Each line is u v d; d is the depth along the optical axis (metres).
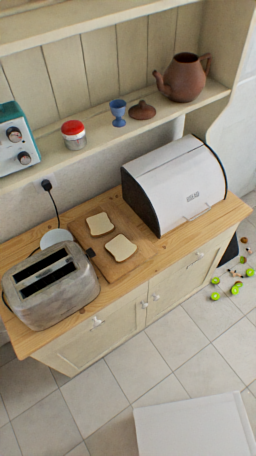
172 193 1.005
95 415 1.481
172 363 1.615
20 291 0.762
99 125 0.806
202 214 1.055
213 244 1.233
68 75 0.748
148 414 0.842
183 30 0.847
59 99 0.782
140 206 1.055
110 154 1.099
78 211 1.154
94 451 1.393
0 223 1.028
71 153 0.740
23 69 0.675
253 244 2.052
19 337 0.872
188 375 1.576
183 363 1.613
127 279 0.973
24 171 0.707
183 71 0.778
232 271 1.917
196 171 1.040
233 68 0.852
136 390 1.543
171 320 1.758
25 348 0.853
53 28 0.500
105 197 1.192
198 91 0.818
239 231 2.122
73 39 0.690
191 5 0.802
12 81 0.680
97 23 0.528
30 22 0.521
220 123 1.378
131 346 1.677
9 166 0.670
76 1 0.581
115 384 1.563
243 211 1.125
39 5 0.562
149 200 0.971
